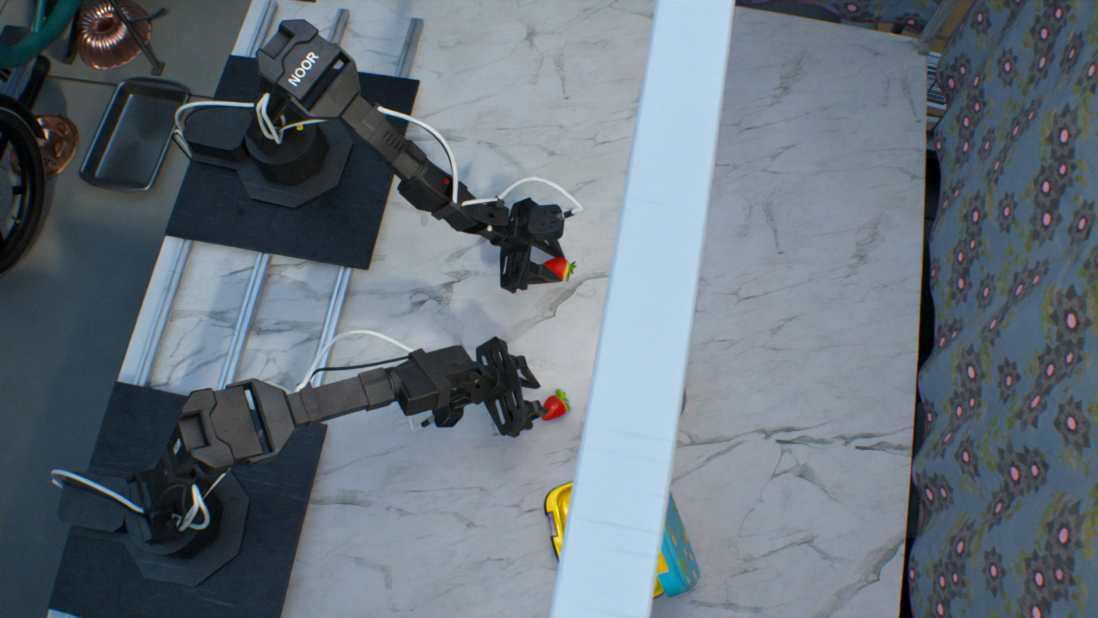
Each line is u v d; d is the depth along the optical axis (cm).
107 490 113.8
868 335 139.0
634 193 34.9
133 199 242.5
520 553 129.3
